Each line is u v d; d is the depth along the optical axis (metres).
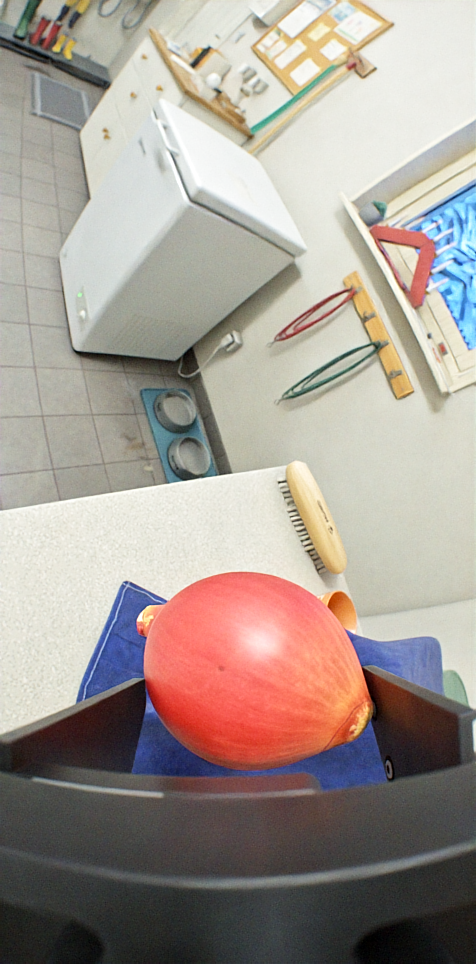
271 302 1.443
